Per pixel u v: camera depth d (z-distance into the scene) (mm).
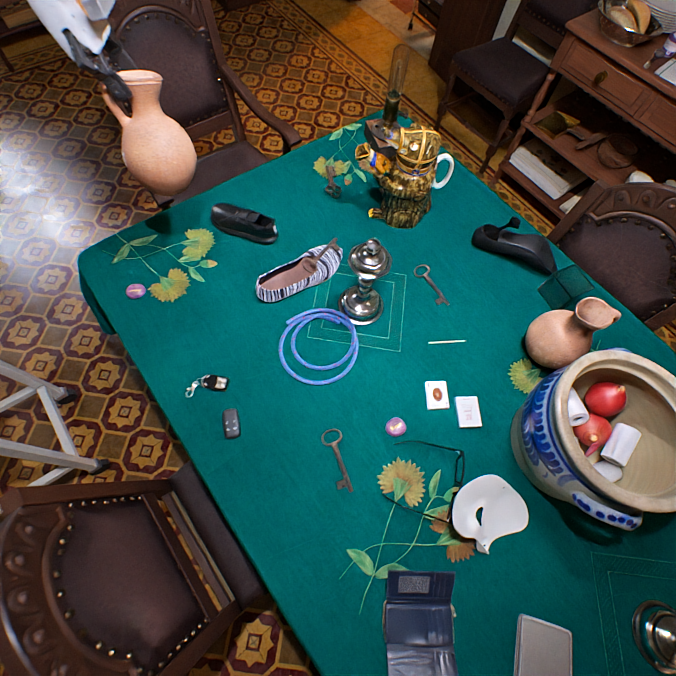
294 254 1002
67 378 1572
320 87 2458
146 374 842
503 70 1877
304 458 796
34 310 1684
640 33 1367
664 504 598
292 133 1318
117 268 947
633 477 766
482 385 892
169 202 1188
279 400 842
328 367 872
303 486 774
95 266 944
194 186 1430
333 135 1188
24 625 475
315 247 1016
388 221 1049
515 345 941
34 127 2132
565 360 828
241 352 881
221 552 960
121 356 1627
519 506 763
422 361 905
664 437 738
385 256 771
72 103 2233
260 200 1068
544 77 1898
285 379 862
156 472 1452
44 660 470
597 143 1825
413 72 2598
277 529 738
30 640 468
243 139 1577
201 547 1000
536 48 2087
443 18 2354
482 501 761
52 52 2409
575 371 680
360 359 895
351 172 1138
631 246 971
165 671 615
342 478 786
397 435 822
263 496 760
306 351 894
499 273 1027
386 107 1072
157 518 895
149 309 907
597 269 1063
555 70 1629
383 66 2601
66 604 545
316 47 2634
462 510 738
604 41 1449
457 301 980
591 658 692
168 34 1178
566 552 760
